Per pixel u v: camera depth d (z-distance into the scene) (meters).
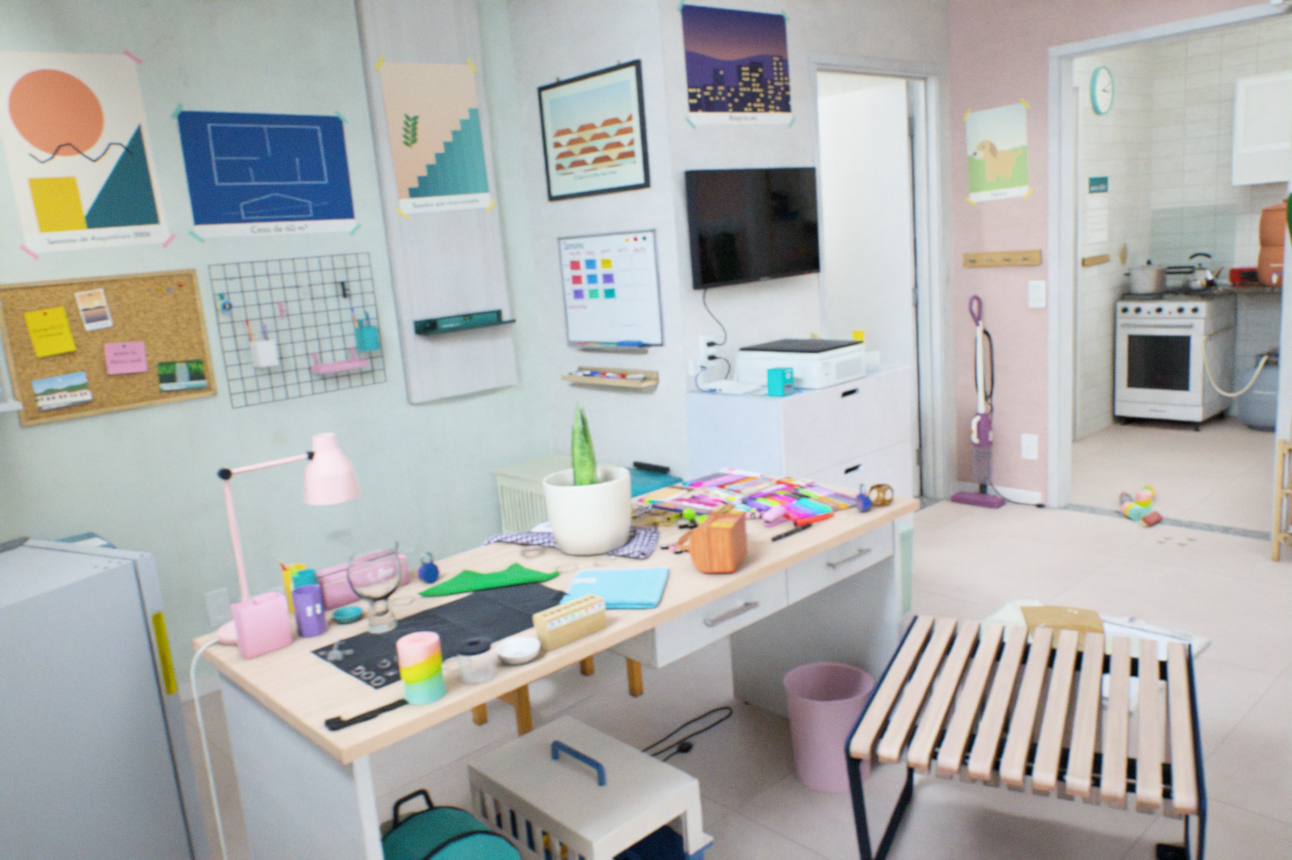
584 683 3.323
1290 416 3.955
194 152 3.298
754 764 2.734
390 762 2.911
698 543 2.088
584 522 2.251
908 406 3.907
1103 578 3.856
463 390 4.030
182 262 3.305
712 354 3.785
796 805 2.525
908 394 3.899
